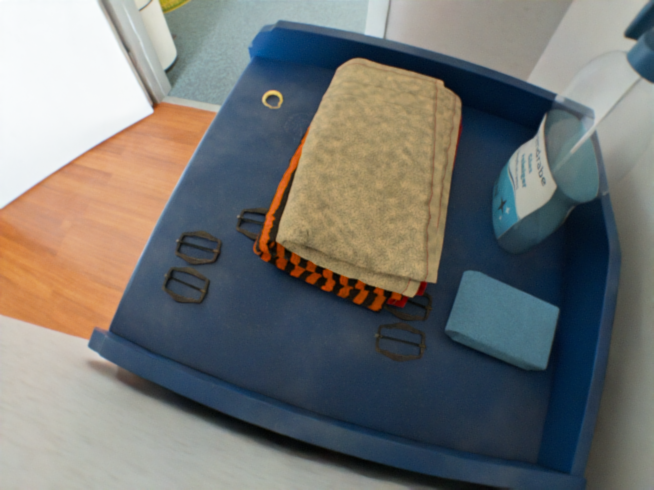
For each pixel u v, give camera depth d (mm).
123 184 1204
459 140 398
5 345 183
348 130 339
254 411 242
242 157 384
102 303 1043
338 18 1558
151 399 247
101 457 108
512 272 340
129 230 1137
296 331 317
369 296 308
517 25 664
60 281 1065
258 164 381
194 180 373
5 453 79
